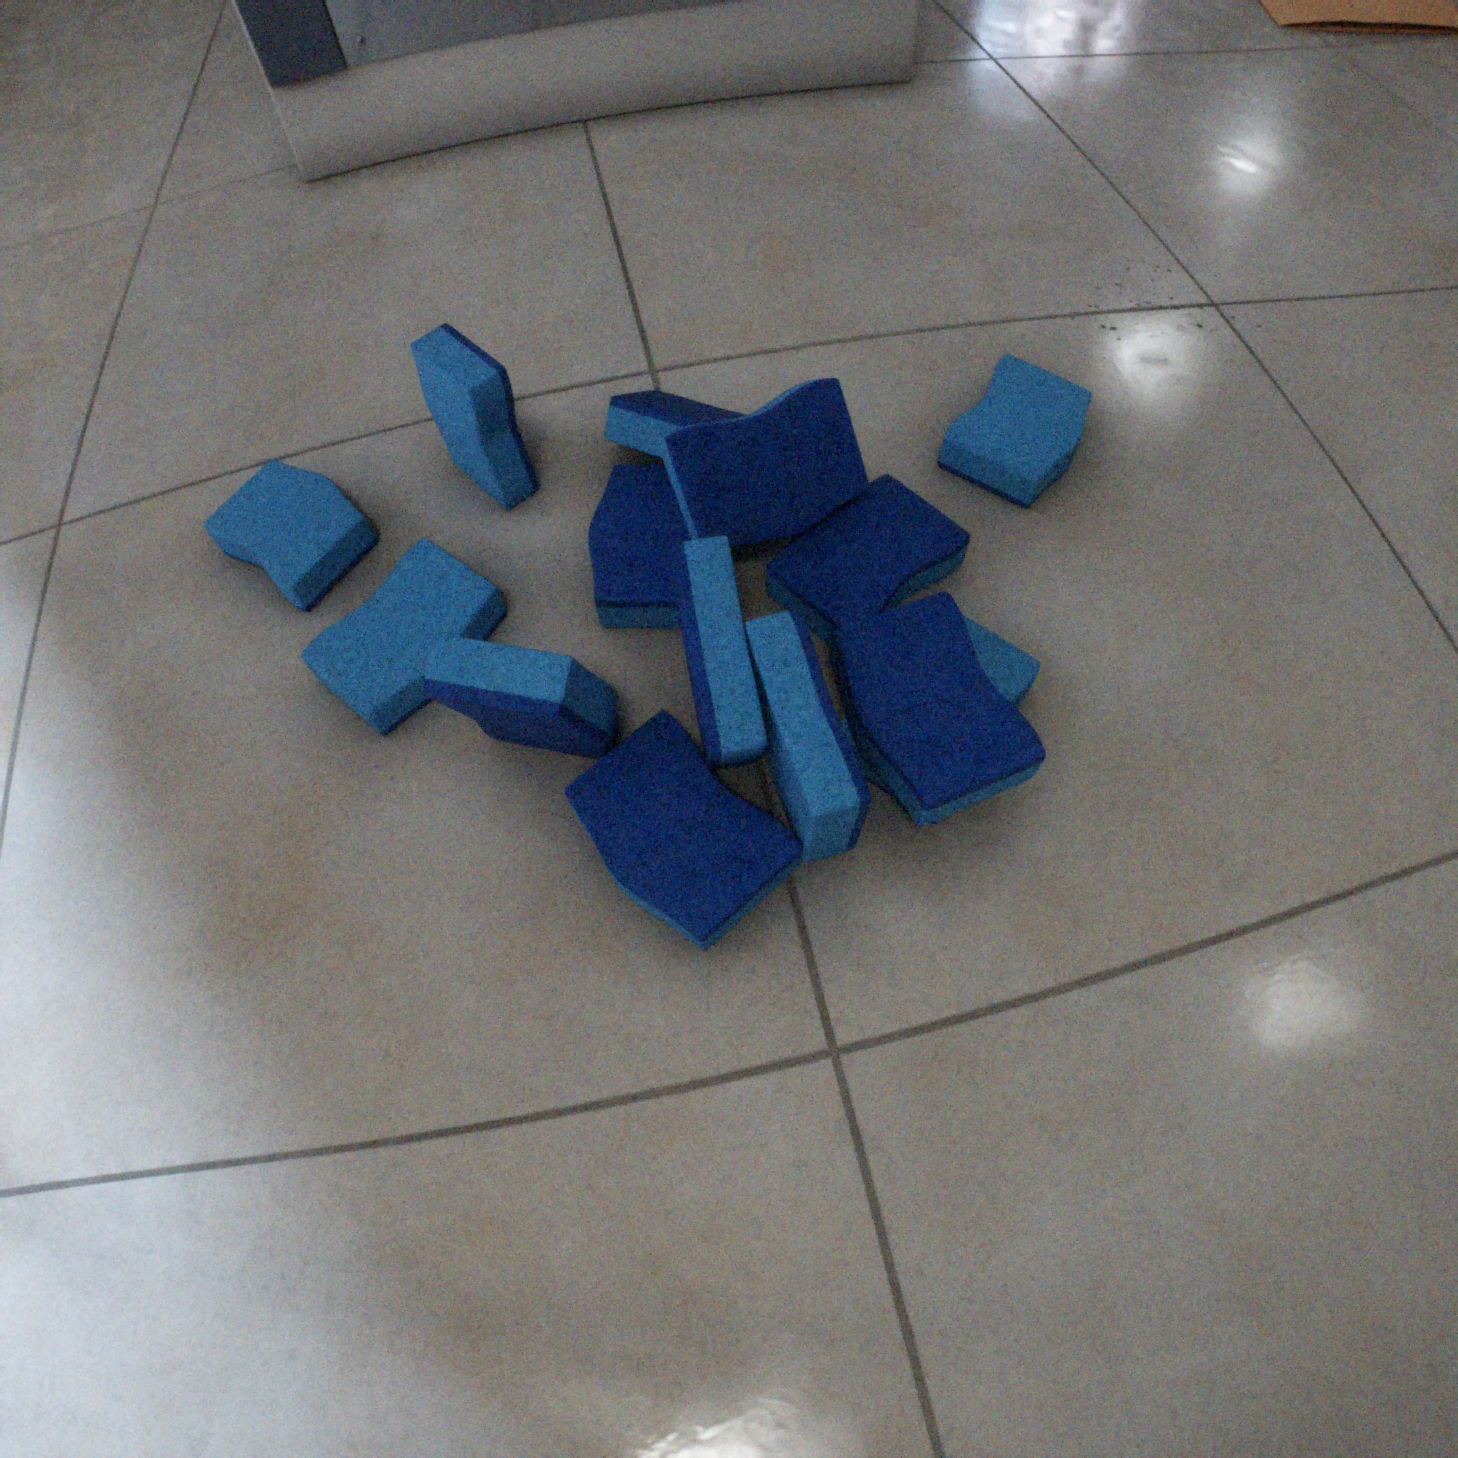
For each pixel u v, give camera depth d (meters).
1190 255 0.660
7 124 0.888
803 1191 0.370
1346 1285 0.334
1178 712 0.468
